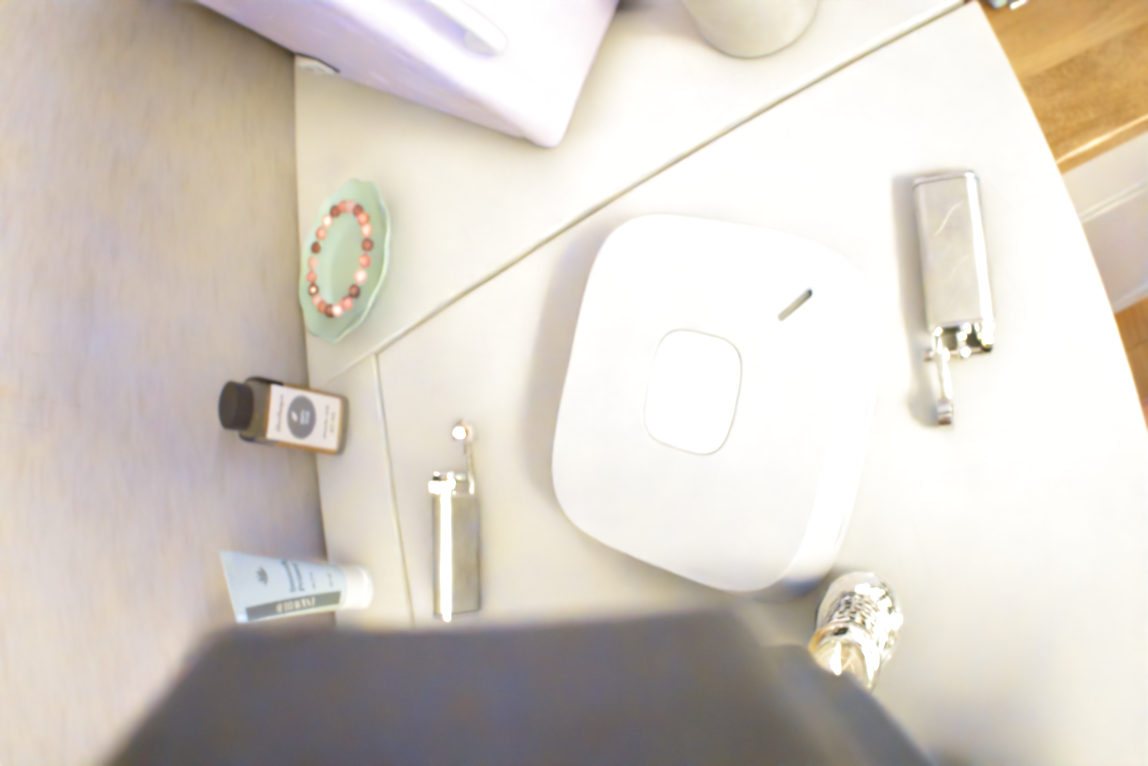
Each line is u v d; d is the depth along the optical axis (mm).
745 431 301
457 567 403
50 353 378
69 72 426
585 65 399
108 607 370
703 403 314
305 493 529
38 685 315
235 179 551
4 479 331
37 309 375
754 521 294
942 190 288
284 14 348
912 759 69
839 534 304
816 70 341
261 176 576
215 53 561
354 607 465
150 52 498
